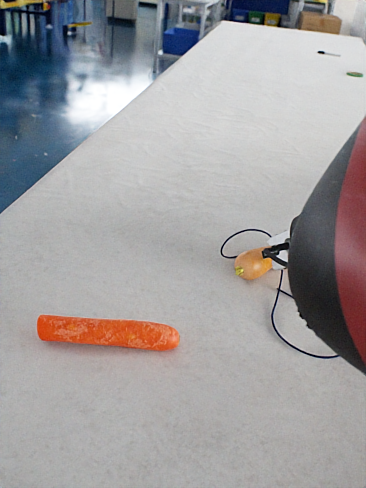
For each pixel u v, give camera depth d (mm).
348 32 7933
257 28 4142
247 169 1349
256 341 745
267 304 828
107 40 7917
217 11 7039
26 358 672
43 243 926
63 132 3972
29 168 3297
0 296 780
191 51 2868
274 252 757
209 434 593
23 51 6552
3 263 859
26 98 4693
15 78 5298
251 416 622
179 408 622
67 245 928
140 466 548
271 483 545
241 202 1163
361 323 273
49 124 4108
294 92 2214
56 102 4674
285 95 2144
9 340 699
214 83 2223
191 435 589
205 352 714
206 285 859
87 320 692
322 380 690
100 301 794
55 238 945
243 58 2841
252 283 877
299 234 319
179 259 923
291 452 583
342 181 302
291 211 1148
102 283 836
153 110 1752
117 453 560
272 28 4203
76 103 4709
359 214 281
